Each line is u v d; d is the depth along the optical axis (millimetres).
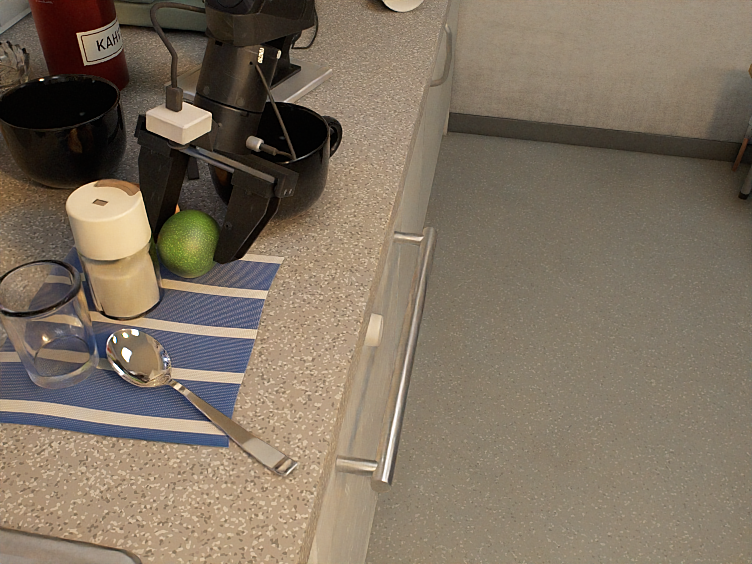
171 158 644
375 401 1128
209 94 603
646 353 1883
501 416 1719
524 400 1756
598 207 2358
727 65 2380
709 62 2383
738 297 2053
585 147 2632
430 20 1137
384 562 1442
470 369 1826
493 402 1749
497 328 1936
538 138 2646
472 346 1885
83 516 494
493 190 2414
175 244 628
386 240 750
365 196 781
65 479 515
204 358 601
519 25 2407
